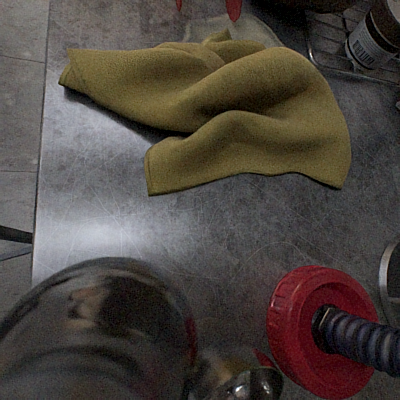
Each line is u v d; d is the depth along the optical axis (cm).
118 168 17.6
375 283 23.1
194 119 18.1
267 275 19.6
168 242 17.6
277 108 22.2
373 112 29.1
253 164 21.3
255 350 13.7
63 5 19.1
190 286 17.4
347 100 28.0
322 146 21.7
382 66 32.0
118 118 18.5
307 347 17.6
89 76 16.5
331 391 16.3
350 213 24.1
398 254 24.5
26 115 99.2
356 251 23.3
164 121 17.4
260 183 21.4
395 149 28.9
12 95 99.2
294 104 22.0
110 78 16.5
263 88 19.1
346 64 29.5
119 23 20.4
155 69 17.1
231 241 19.2
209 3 24.3
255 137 20.0
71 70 17.0
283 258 20.4
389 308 22.1
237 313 18.0
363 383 17.3
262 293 19.1
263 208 20.9
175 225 18.0
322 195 23.5
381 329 14.1
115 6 20.6
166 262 17.2
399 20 23.6
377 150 27.8
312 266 20.7
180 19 22.6
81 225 16.0
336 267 22.0
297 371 16.0
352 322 15.6
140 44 20.6
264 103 21.6
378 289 23.0
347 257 22.7
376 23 24.3
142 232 17.1
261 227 20.4
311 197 22.9
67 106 17.4
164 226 17.7
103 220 16.5
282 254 20.5
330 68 27.0
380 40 25.2
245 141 20.5
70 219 15.8
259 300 18.9
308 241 21.7
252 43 22.1
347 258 22.7
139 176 18.0
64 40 18.5
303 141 20.7
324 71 27.8
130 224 17.0
